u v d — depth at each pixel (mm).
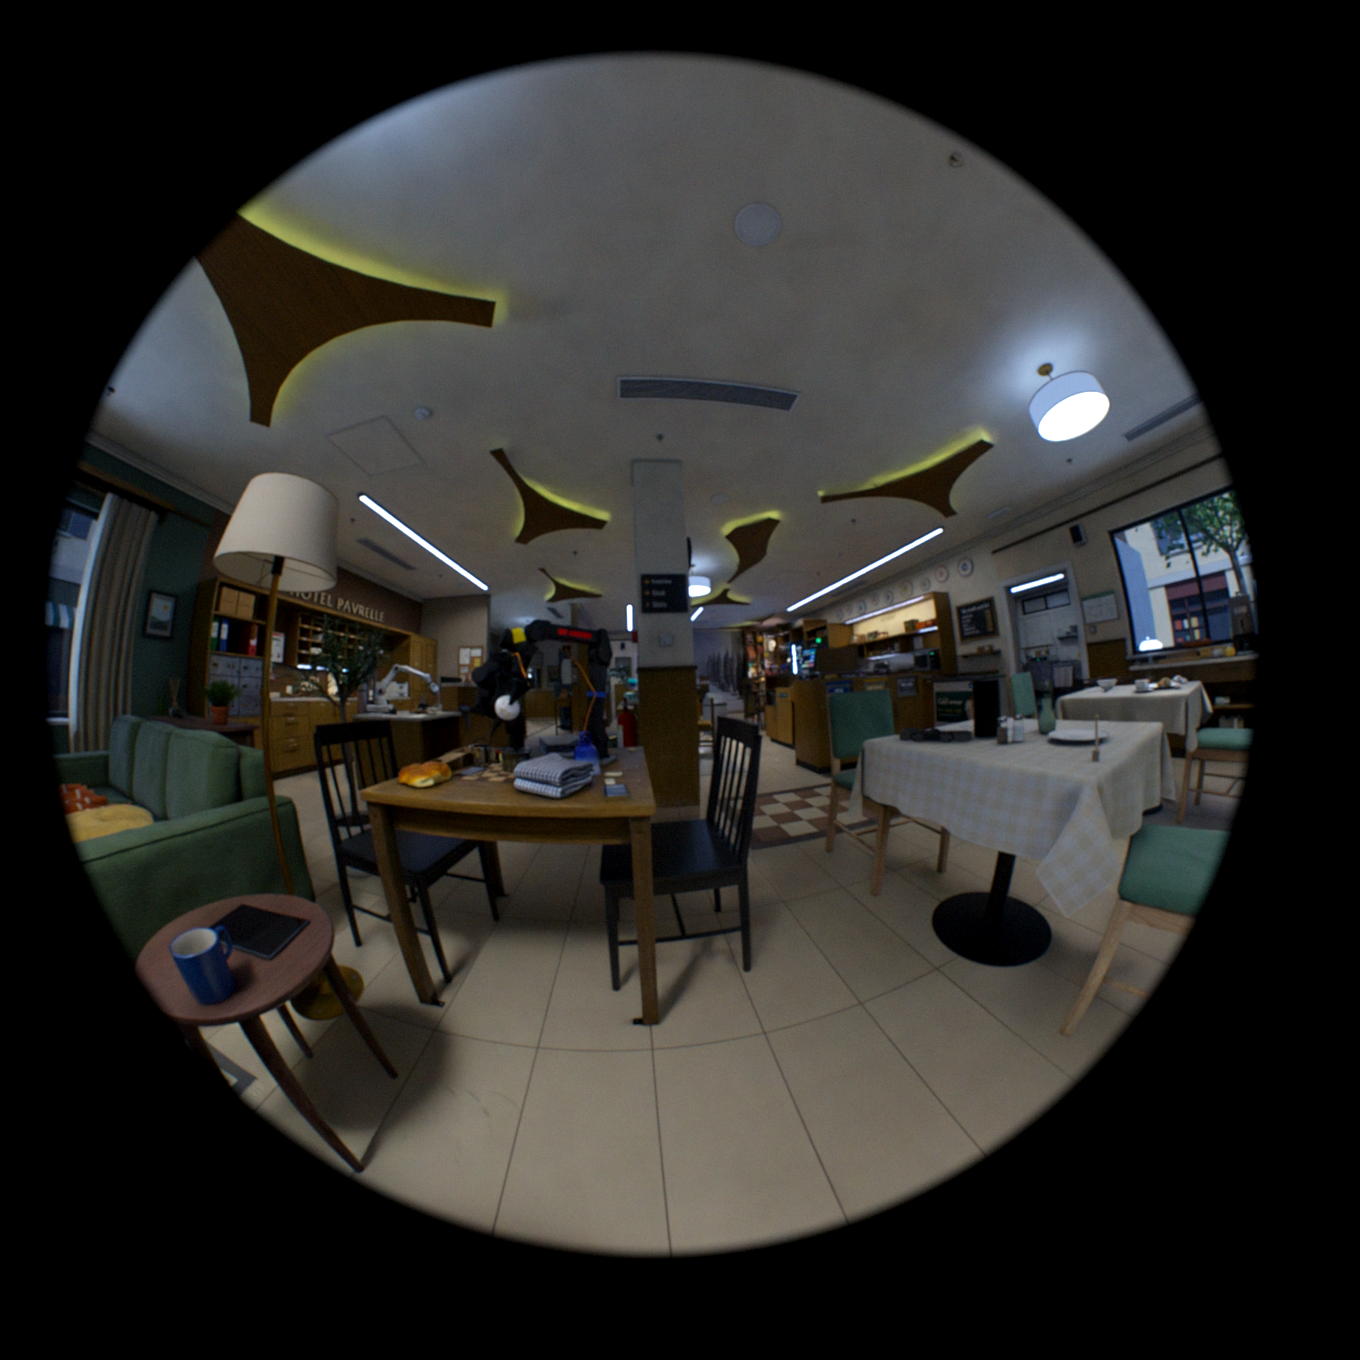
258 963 213
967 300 789
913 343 1184
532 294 1077
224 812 499
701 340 1436
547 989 755
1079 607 2130
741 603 7449
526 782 759
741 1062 480
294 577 765
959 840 1306
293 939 300
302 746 2648
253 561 630
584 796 754
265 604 2354
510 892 1321
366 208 408
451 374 1472
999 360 1048
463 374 1496
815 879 1328
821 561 5003
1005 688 3176
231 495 1700
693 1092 407
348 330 893
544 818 718
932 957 654
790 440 2287
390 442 1897
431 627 6008
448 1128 240
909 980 602
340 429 1600
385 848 642
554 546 4279
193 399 719
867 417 1897
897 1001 543
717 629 11329
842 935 905
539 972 829
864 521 3555
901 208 491
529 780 766
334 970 345
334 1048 322
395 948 791
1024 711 1730
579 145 411
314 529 627
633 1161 235
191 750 539
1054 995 287
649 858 687
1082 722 663
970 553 3739
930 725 4168
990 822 531
